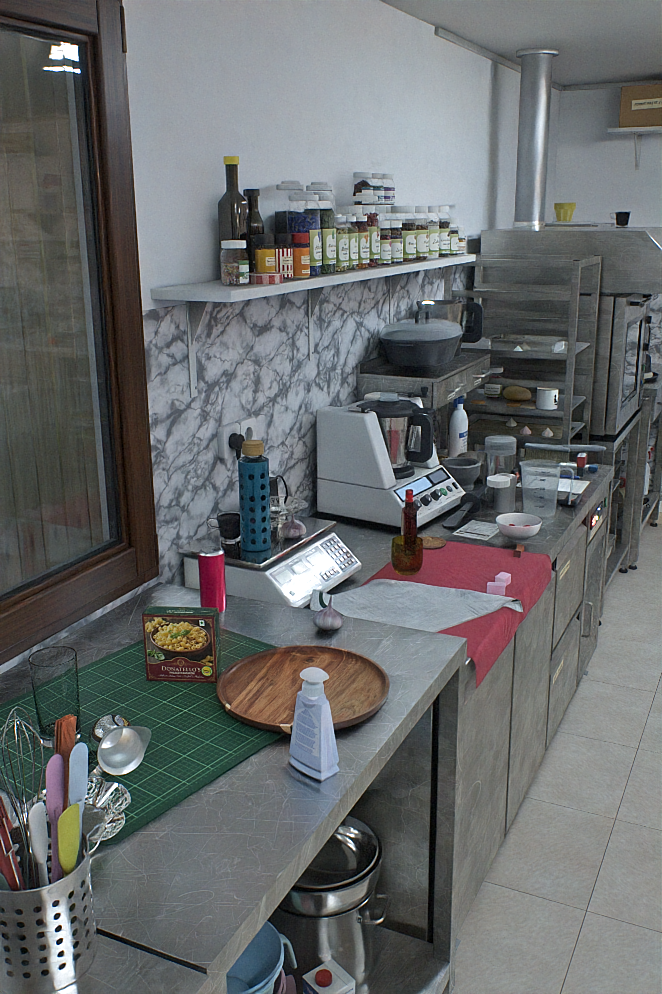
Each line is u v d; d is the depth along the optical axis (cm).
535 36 356.1
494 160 415.0
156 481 215.4
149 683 171.7
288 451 271.7
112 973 107.1
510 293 347.8
